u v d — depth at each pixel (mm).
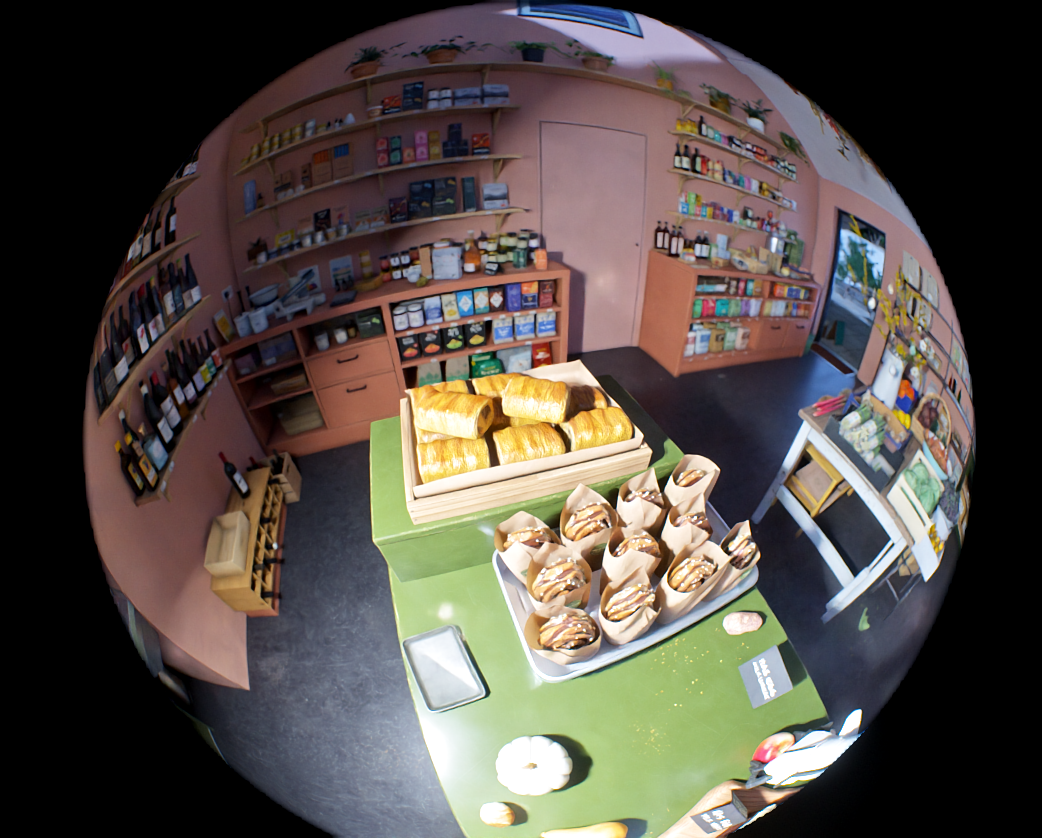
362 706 1073
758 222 2586
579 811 296
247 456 1834
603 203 2336
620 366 3011
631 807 290
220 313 1526
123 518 545
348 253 2028
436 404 564
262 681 1038
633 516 562
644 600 438
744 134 1917
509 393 588
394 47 895
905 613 967
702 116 1723
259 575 1273
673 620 548
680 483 597
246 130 893
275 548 1466
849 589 1039
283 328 1667
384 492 602
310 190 1481
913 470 834
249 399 1899
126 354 587
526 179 2075
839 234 2682
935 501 695
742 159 2146
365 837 448
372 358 2005
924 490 719
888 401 1311
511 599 547
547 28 1072
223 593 1098
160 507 851
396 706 1099
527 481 562
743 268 2431
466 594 614
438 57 1084
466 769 363
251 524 1371
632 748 384
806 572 1454
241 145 1035
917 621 826
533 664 456
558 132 1866
